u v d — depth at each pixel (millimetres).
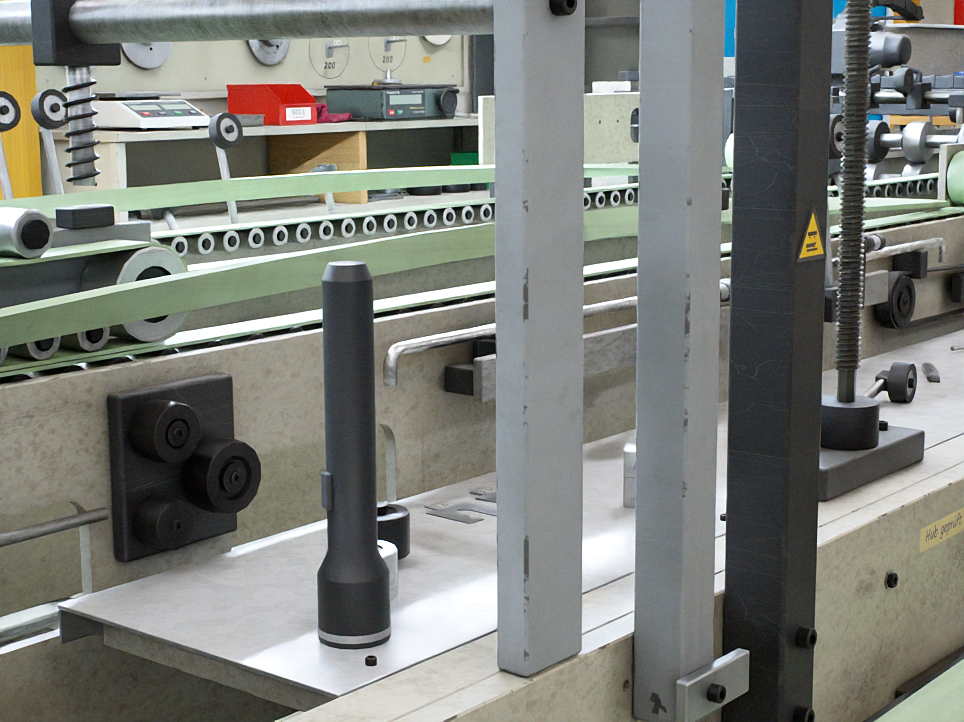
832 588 1321
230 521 1318
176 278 1233
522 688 1006
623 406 1769
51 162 2203
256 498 1941
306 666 1039
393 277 2087
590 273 1723
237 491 1280
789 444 1134
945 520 1484
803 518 1161
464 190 5574
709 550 1084
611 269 1755
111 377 1230
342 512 1061
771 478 1144
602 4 6392
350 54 5567
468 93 6123
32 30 1235
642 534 1079
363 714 961
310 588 1196
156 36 1180
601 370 1620
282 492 1974
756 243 1126
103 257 1269
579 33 986
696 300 1038
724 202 1750
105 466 1235
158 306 1229
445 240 1505
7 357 1214
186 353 1291
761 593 1162
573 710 1052
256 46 5212
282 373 1368
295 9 1078
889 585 1398
